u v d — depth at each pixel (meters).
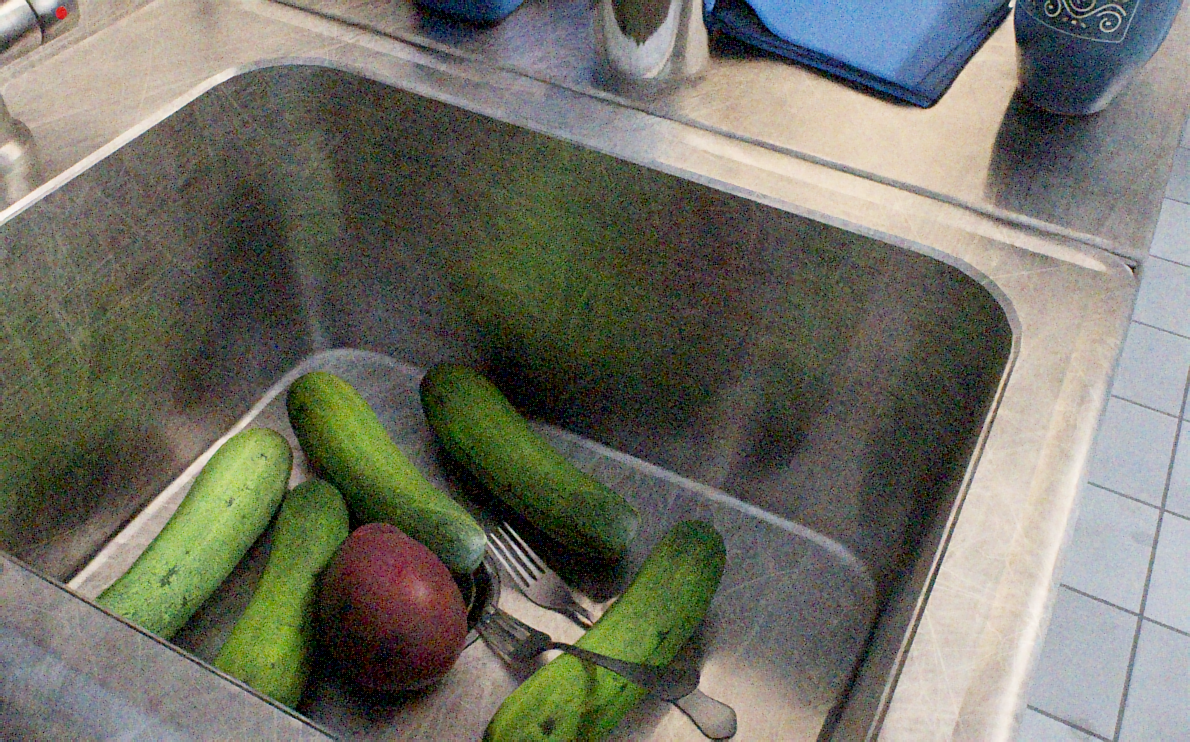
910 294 0.506
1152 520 1.540
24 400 0.527
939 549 0.375
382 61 0.590
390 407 0.687
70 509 0.575
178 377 0.617
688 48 0.560
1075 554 1.495
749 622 0.584
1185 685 1.358
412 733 0.535
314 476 0.647
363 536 0.538
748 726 0.542
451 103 0.568
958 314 0.493
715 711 0.545
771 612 0.589
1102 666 1.374
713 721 0.541
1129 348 1.791
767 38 0.607
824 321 0.537
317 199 0.647
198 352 0.626
